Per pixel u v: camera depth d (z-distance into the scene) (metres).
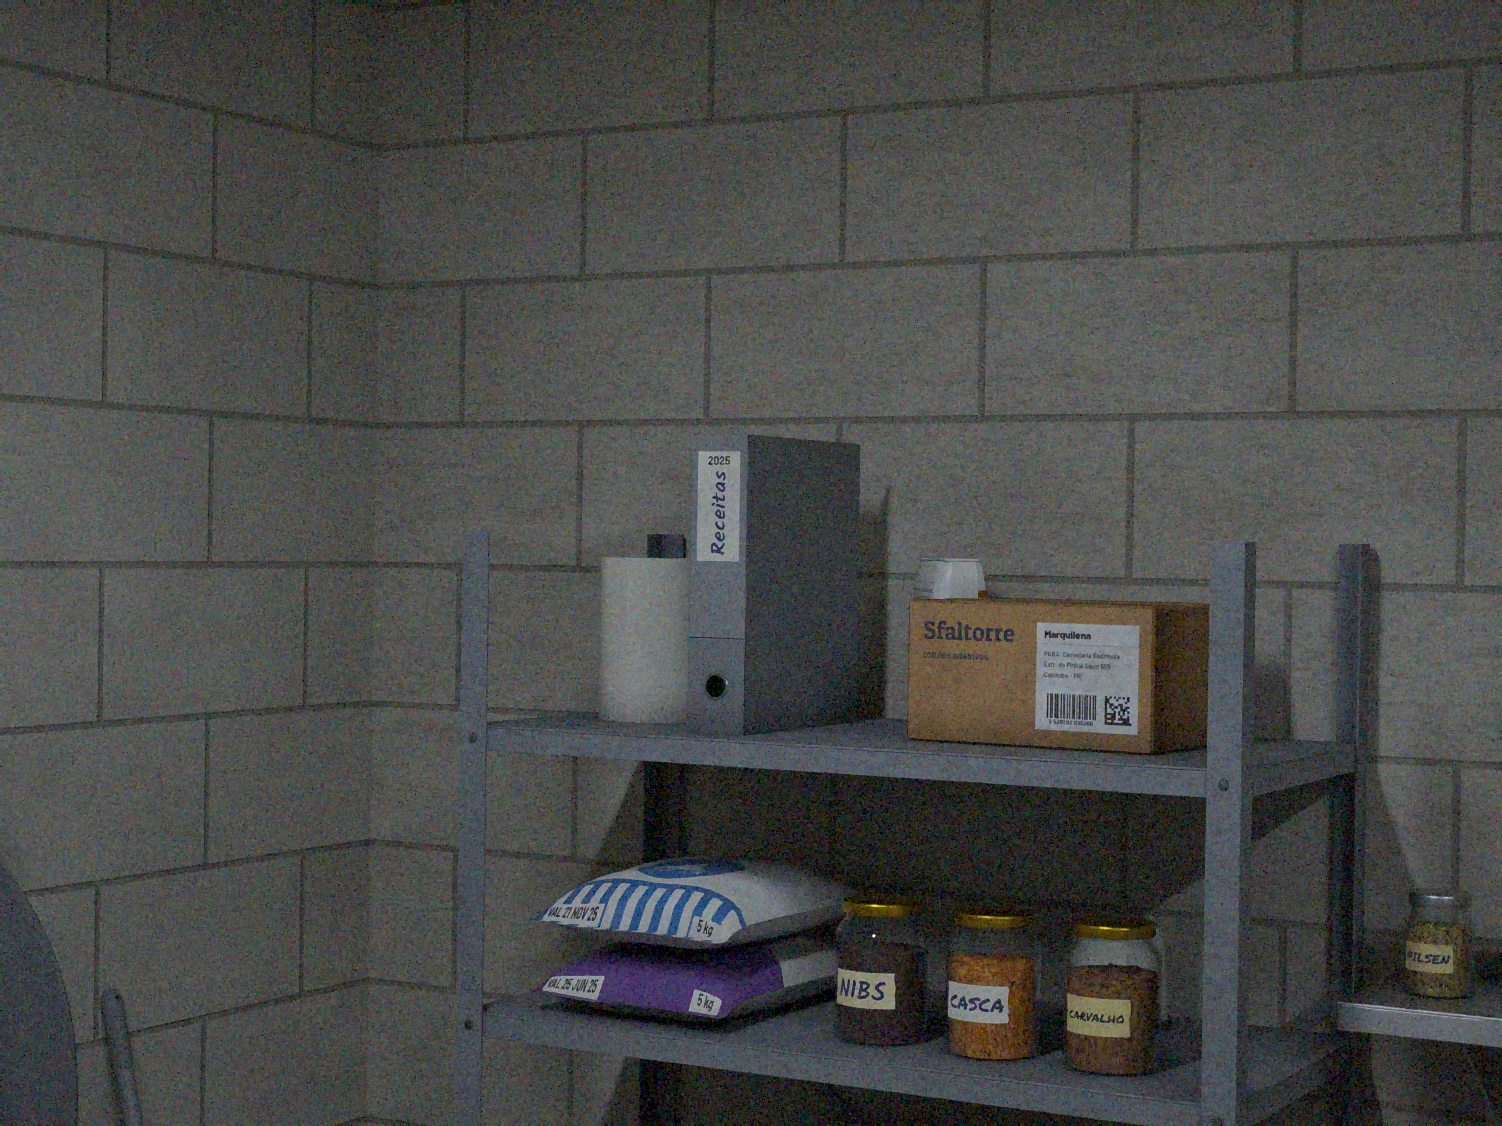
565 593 3.517
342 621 3.619
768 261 3.359
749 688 2.935
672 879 3.017
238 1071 3.442
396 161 3.660
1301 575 3.006
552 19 3.527
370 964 3.683
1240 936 2.571
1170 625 2.764
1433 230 2.929
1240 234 3.042
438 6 3.623
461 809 3.037
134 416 3.246
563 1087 3.518
